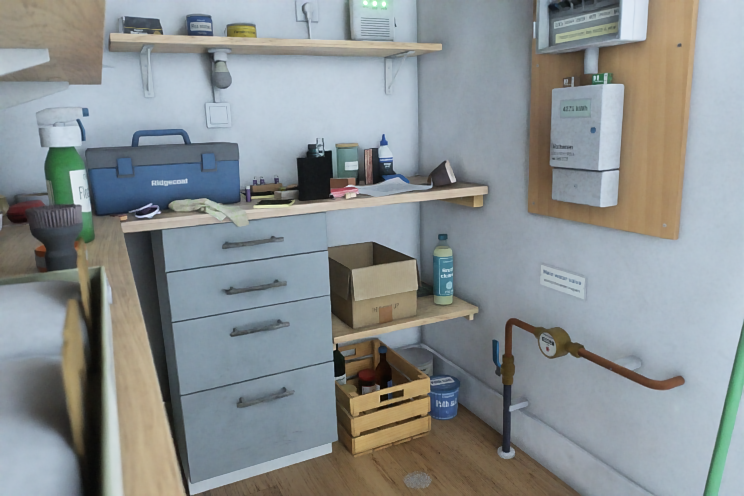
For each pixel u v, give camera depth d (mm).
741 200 1114
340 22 1990
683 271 1248
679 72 1181
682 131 1192
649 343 1353
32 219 735
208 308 1520
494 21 1717
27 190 1662
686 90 1173
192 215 1443
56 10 474
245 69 1875
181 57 1782
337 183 1879
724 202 1145
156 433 383
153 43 1554
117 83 1716
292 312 1631
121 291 720
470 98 1875
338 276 1814
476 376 2051
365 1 1878
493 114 1777
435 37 2018
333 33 1986
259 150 1945
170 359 1696
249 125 1914
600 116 1295
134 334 569
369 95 2089
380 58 2082
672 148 1217
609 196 1347
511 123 1705
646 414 1386
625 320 1409
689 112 1189
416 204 2265
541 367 1720
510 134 1716
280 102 1947
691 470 1292
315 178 1635
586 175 1370
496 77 1742
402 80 2138
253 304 1574
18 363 356
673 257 1266
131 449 365
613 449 1498
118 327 590
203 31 1648
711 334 1206
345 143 1988
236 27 1686
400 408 1863
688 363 1265
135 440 376
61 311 460
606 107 1290
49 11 477
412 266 1829
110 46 1583
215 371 1560
